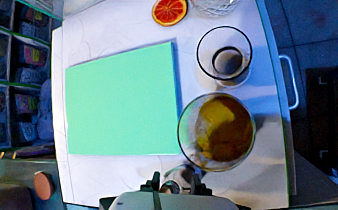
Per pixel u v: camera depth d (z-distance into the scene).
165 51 0.333
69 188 0.407
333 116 0.805
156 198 0.155
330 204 0.238
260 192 0.275
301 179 0.370
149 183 0.227
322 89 0.997
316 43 1.019
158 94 0.332
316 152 0.945
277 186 0.267
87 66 0.391
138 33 0.367
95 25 0.407
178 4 0.337
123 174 0.359
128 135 0.347
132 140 0.344
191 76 0.327
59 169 0.420
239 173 0.289
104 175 0.374
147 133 0.335
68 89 0.406
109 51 0.388
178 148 0.314
